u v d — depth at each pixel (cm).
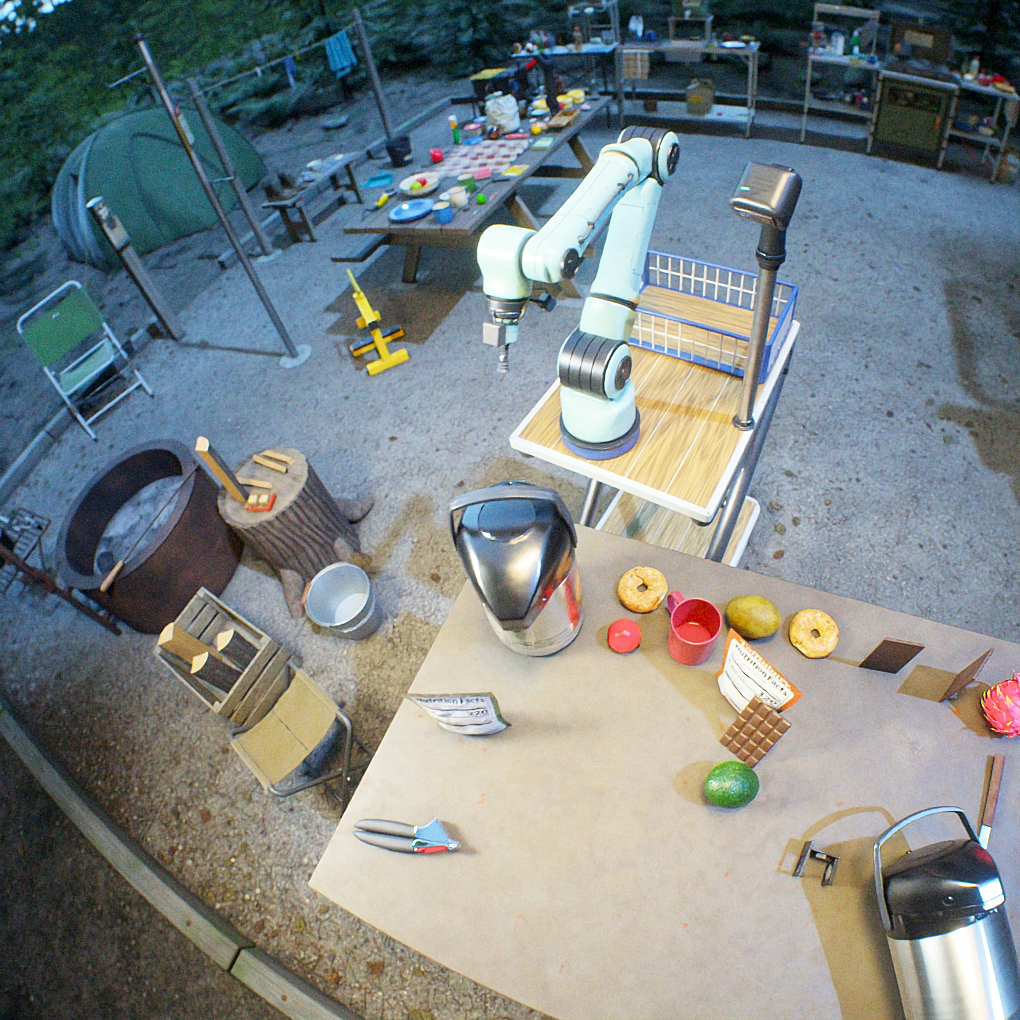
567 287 313.3
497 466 250.4
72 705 207.3
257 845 166.7
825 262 312.6
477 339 307.7
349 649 208.1
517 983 66.2
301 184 395.7
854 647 87.8
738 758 81.1
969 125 357.7
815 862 69.6
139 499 243.4
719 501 108.8
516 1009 129.6
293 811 172.8
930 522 200.1
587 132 496.2
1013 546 186.4
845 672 85.7
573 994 64.3
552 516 75.7
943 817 68.5
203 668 175.2
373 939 145.8
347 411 289.2
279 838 167.7
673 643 88.5
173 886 152.6
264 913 152.4
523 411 268.2
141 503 241.4
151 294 342.3
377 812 84.1
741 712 78.9
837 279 300.0
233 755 187.5
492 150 293.0
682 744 84.0
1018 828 64.0
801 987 59.3
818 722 81.9
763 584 97.8
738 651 76.4
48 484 306.4
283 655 194.9
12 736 188.5
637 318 142.0
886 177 382.1
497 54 702.6
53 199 522.3
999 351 249.7
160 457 236.9
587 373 101.7
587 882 73.9
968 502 201.9
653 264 330.0
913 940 50.2
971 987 42.8
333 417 288.3
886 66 352.2
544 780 84.1
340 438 277.7
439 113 621.3
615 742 86.0
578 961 67.1
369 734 187.2
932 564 189.8
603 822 78.9
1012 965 43.2
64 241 554.9
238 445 289.2
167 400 330.9
